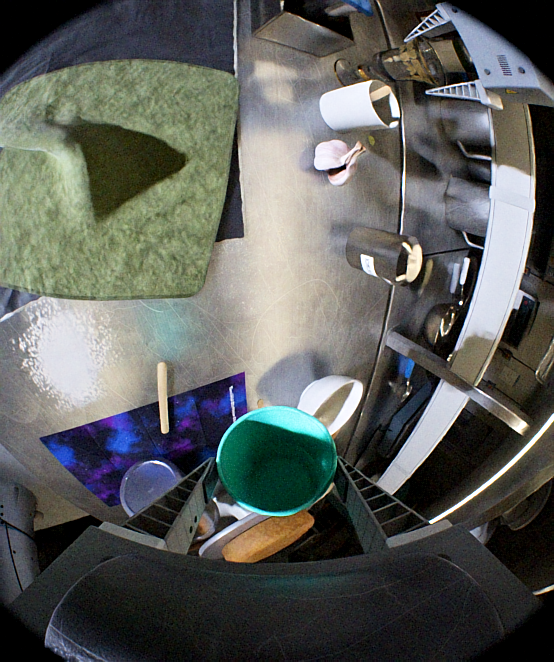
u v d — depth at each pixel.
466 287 1.497
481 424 4.105
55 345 0.162
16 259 0.107
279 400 0.390
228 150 0.171
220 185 0.186
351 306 0.384
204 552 0.323
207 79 0.117
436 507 0.519
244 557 0.311
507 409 0.284
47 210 0.109
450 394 0.405
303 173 0.225
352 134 0.225
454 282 0.656
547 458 0.126
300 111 0.180
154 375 0.242
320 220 0.270
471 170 0.449
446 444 3.404
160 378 0.245
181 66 0.096
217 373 0.292
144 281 0.192
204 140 0.155
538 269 1.326
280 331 0.319
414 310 0.557
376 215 0.320
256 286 0.266
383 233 0.273
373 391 0.628
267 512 0.110
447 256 0.568
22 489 0.241
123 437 0.249
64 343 0.167
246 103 0.151
